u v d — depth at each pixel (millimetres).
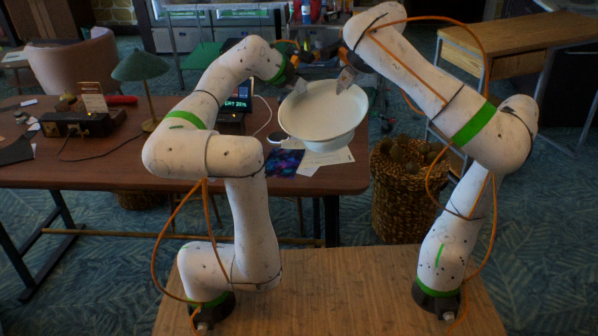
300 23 3338
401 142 2508
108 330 2209
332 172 1713
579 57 3363
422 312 1364
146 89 1973
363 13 1067
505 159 996
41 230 2487
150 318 2259
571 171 3169
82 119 1979
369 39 1048
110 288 2436
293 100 1512
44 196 3178
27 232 2857
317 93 1531
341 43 1325
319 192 1641
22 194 3210
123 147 1939
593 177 3099
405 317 1351
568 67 3415
